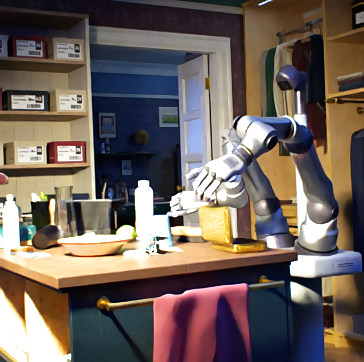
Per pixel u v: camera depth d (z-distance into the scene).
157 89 9.933
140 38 4.577
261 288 1.713
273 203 2.730
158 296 1.649
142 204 2.530
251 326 1.787
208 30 4.876
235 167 1.805
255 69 5.008
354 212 3.989
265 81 4.860
